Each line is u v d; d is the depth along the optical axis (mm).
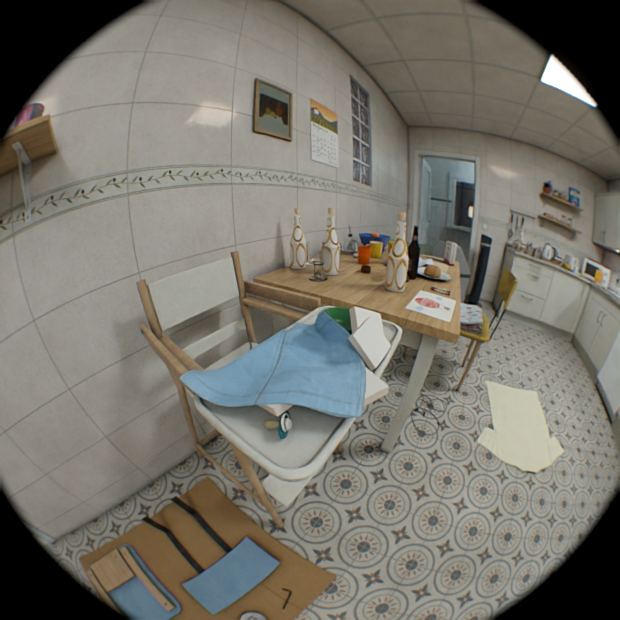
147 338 449
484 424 921
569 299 1324
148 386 634
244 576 345
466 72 635
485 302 2562
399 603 210
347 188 1372
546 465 493
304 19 426
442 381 1308
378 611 196
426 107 1519
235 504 656
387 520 581
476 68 521
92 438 424
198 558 380
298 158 928
